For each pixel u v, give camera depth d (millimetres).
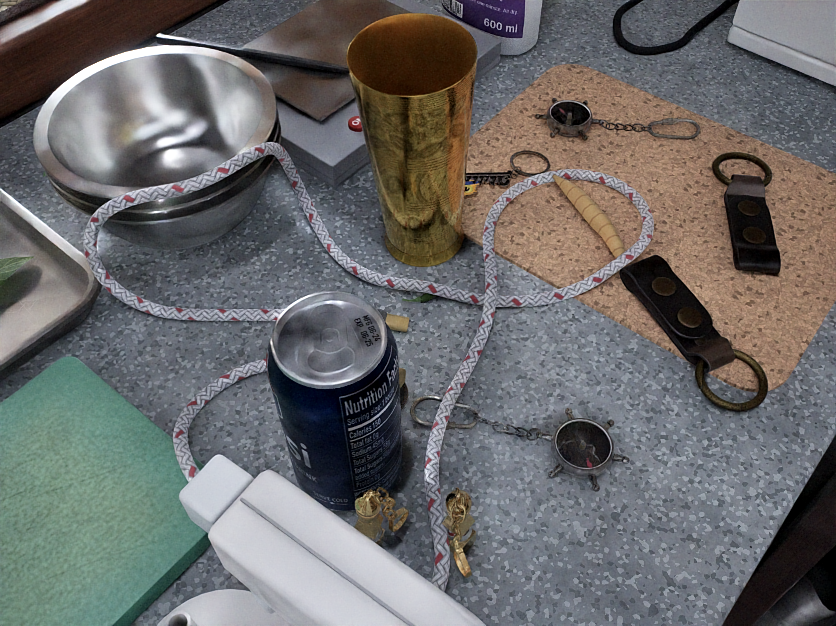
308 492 423
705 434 461
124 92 559
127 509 417
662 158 602
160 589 400
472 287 528
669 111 636
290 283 530
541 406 473
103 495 421
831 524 776
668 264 520
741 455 453
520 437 460
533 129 622
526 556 417
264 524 201
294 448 388
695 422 466
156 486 425
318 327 360
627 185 572
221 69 553
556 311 516
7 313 513
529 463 450
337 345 354
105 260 542
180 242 519
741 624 1007
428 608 191
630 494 439
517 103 641
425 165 456
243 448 455
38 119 508
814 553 821
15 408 454
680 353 492
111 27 660
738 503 435
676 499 437
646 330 503
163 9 690
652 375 486
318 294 367
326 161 571
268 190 584
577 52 689
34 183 588
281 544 198
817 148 613
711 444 457
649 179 588
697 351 481
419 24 455
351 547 199
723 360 478
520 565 414
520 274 535
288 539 199
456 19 687
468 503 375
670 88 659
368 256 545
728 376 482
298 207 573
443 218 503
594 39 701
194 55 552
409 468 448
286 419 367
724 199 573
